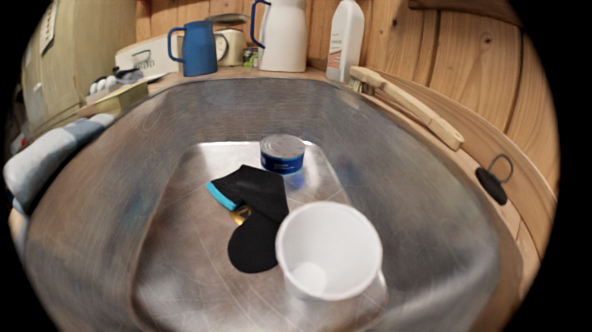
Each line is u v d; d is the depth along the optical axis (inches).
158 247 6.31
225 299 5.05
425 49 6.27
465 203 2.64
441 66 5.59
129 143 6.08
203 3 20.62
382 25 9.32
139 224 6.39
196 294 4.97
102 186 4.13
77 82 9.56
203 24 11.54
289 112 13.67
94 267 2.58
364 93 10.53
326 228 5.25
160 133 9.19
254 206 8.66
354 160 9.26
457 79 4.72
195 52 12.68
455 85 4.97
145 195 7.34
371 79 8.98
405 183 5.33
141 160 7.16
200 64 13.60
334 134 11.84
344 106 10.03
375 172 7.31
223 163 12.29
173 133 11.08
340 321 4.39
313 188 10.72
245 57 20.53
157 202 8.47
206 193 9.73
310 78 12.85
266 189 9.81
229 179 10.71
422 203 4.40
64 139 1.99
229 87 11.75
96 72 13.10
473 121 4.02
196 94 11.58
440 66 5.67
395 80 9.21
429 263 3.50
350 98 9.18
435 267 3.14
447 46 4.60
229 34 19.24
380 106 7.57
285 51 14.68
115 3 9.58
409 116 7.35
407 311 3.01
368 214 7.75
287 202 9.66
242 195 9.10
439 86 6.16
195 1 19.86
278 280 5.99
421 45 6.48
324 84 11.85
